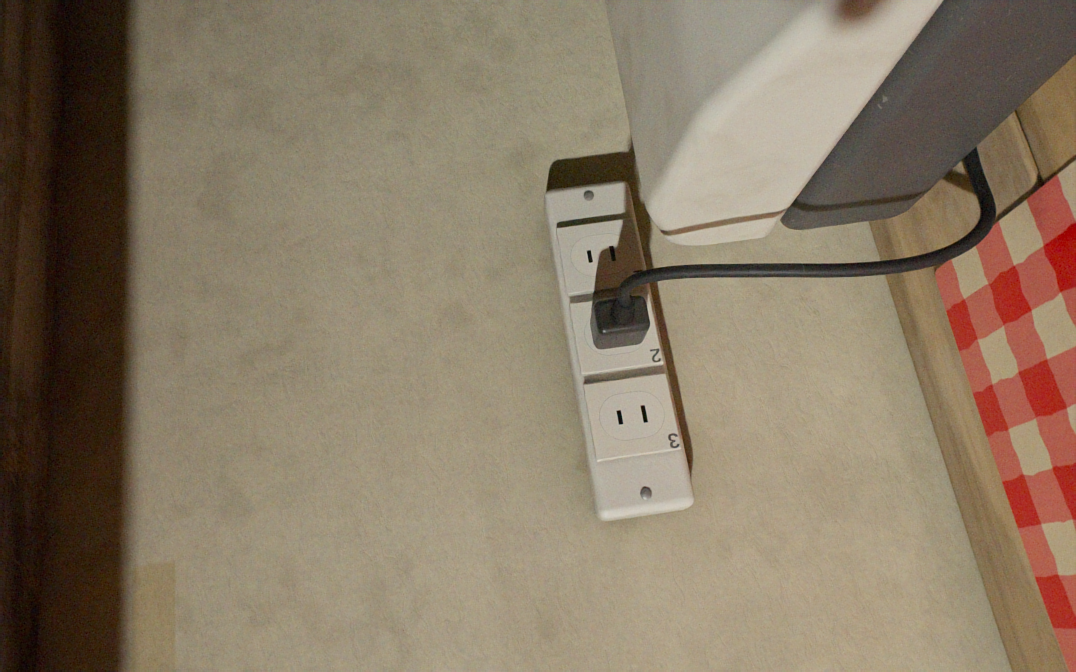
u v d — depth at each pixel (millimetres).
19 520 400
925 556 430
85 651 407
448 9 535
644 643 413
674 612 418
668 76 328
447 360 458
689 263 481
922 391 453
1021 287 358
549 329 465
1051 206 333
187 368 454
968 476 420
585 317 440
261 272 473
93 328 460
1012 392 374
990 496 404
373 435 444
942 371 430
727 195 362
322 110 509
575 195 468
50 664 405
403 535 427
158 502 430
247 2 533
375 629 412
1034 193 342
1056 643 372
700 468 442
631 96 377
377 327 464
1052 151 330
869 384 459
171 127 502
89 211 483
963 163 389
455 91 515
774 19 267
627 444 418
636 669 409
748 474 441
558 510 433
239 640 410
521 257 480
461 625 414
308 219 484
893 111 314
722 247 484
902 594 423
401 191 492
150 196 487
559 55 526
